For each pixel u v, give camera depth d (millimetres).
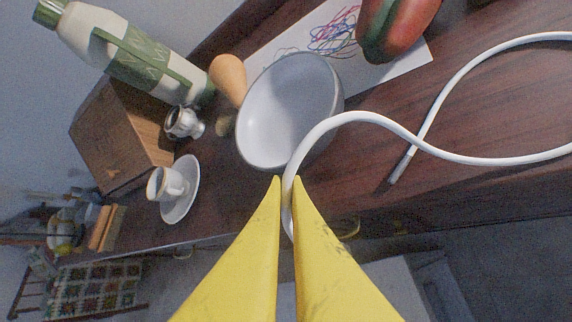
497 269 757
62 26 340
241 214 338
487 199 345
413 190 209
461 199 330
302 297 53
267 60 419
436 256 612
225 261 61
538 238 723
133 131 478
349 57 303
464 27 225
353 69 293
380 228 627
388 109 248
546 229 718
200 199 415
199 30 513
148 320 1872
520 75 187
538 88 178
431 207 373
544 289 685
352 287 54
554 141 164
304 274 58
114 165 554
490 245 784
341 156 265
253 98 357
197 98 488
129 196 632
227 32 486
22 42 508
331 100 287
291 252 1250
